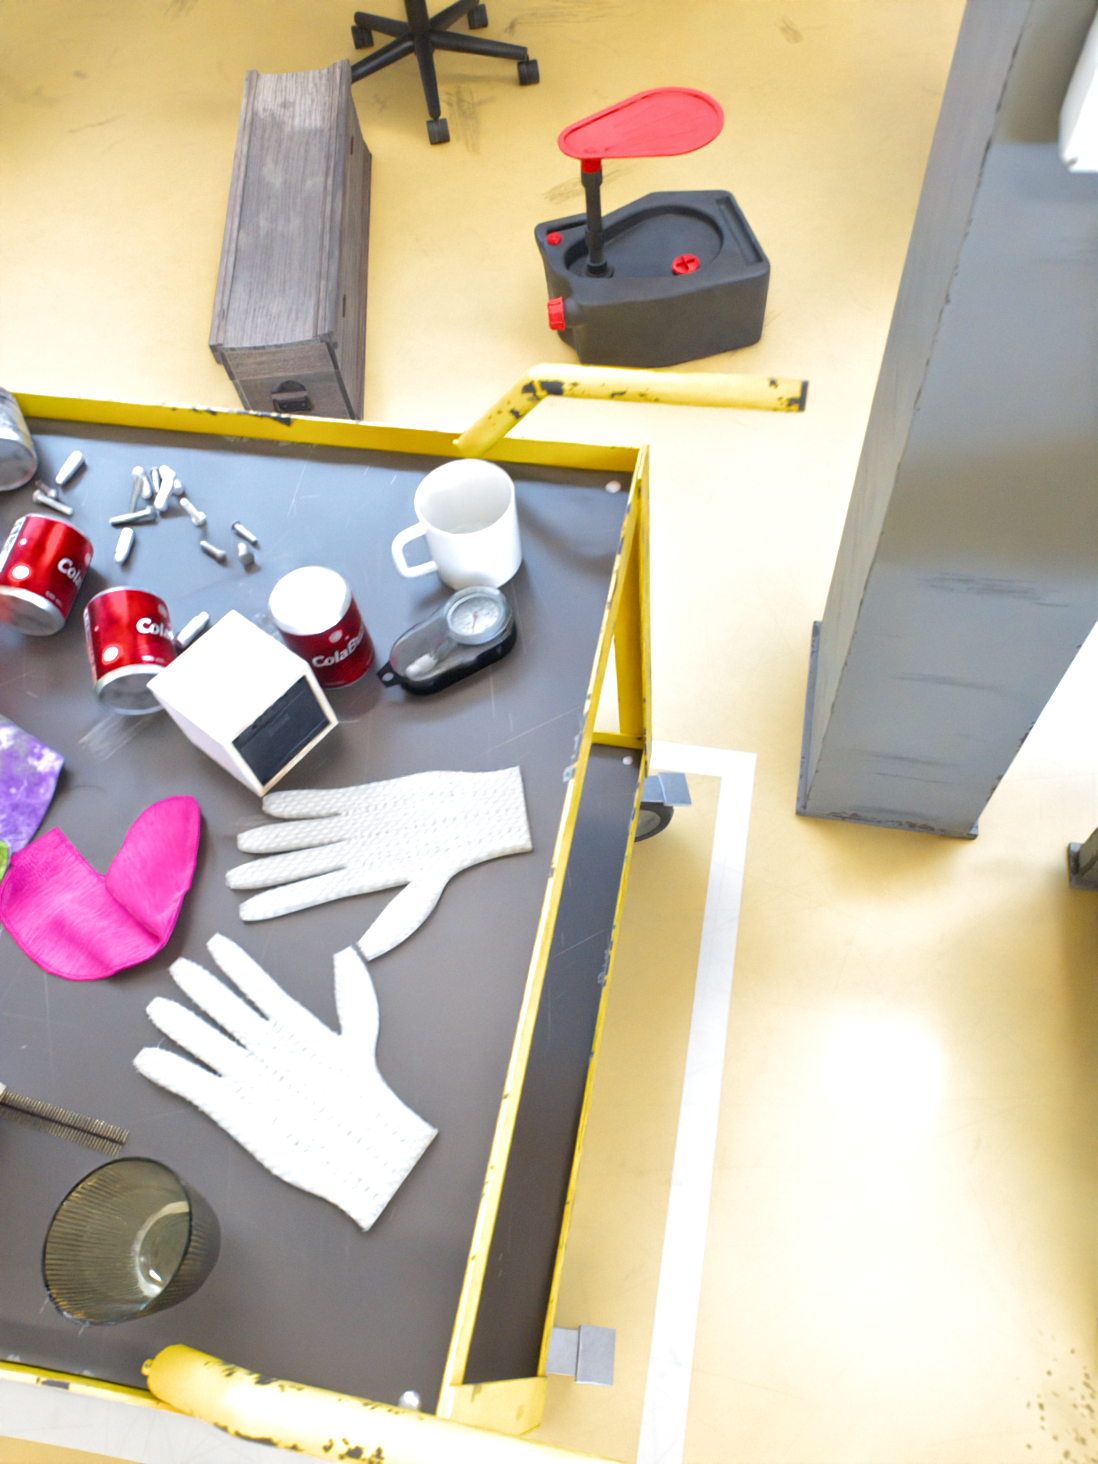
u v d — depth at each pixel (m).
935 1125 1.397
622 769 1.459
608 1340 1.197
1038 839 1.582
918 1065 1.436
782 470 1.989
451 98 2.694
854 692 1.315
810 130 2.504
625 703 1.386
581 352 2.121
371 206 2.499
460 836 0.821
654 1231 1.361
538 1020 1.295
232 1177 0.718
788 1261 1.333
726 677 1.769
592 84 2.674
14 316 2.395
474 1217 0.692
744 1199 1.371
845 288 2.224
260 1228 0.700
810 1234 1.345
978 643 1.187
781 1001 1.492
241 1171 0.719
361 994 0.764
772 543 1.904
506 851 0.813
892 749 1.413
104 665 0.862
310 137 2.282
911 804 1.531
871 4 2.737
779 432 2.038
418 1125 0.716
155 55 2.895
